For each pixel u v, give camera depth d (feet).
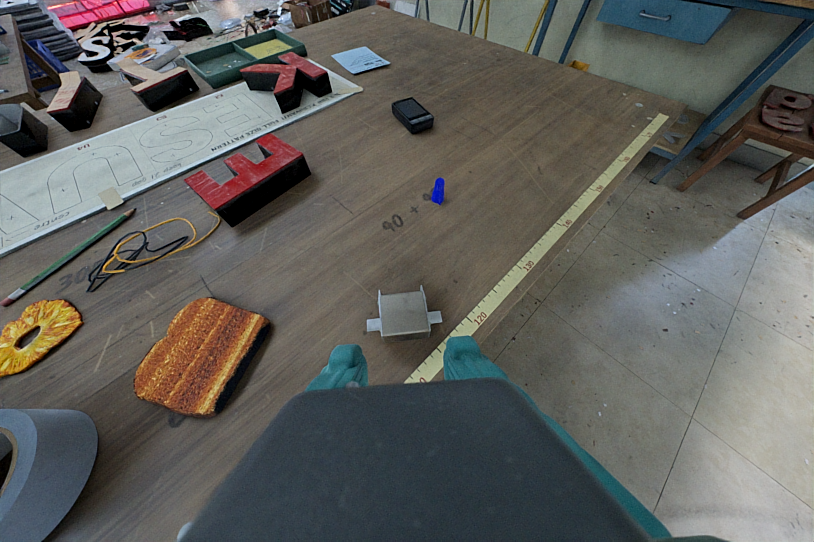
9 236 1.172
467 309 0.946
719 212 4.518
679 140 4.627
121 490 0.695
